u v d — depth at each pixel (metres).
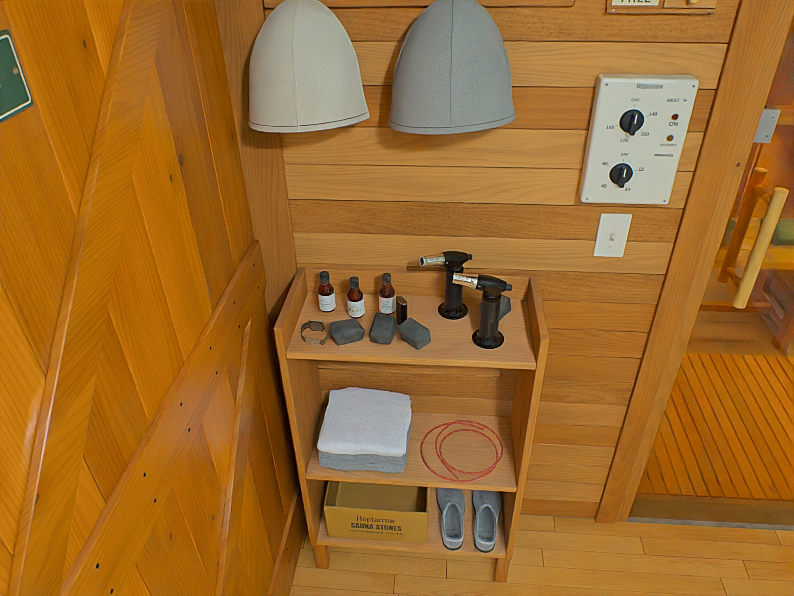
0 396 0.591
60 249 0.678
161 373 0.937
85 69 0.709
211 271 1.124
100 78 0.741
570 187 1.354
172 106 0.939
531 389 1.386
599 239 1.415
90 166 0.723
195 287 1.054
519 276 1.485
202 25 1.037
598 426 1.774
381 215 1.441
